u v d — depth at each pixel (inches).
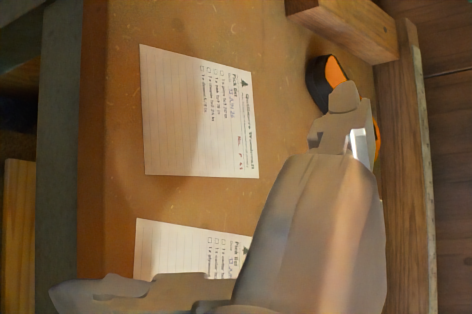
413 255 28.05
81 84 17.41
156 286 8.81
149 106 17.72
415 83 29.05
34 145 43.45
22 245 40.82
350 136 9.26
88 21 17.55
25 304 40.34
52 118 19.59
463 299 28.54
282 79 23.59
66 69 19.32
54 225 18.84
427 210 28.02
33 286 41.05
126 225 16.52
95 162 16.48
